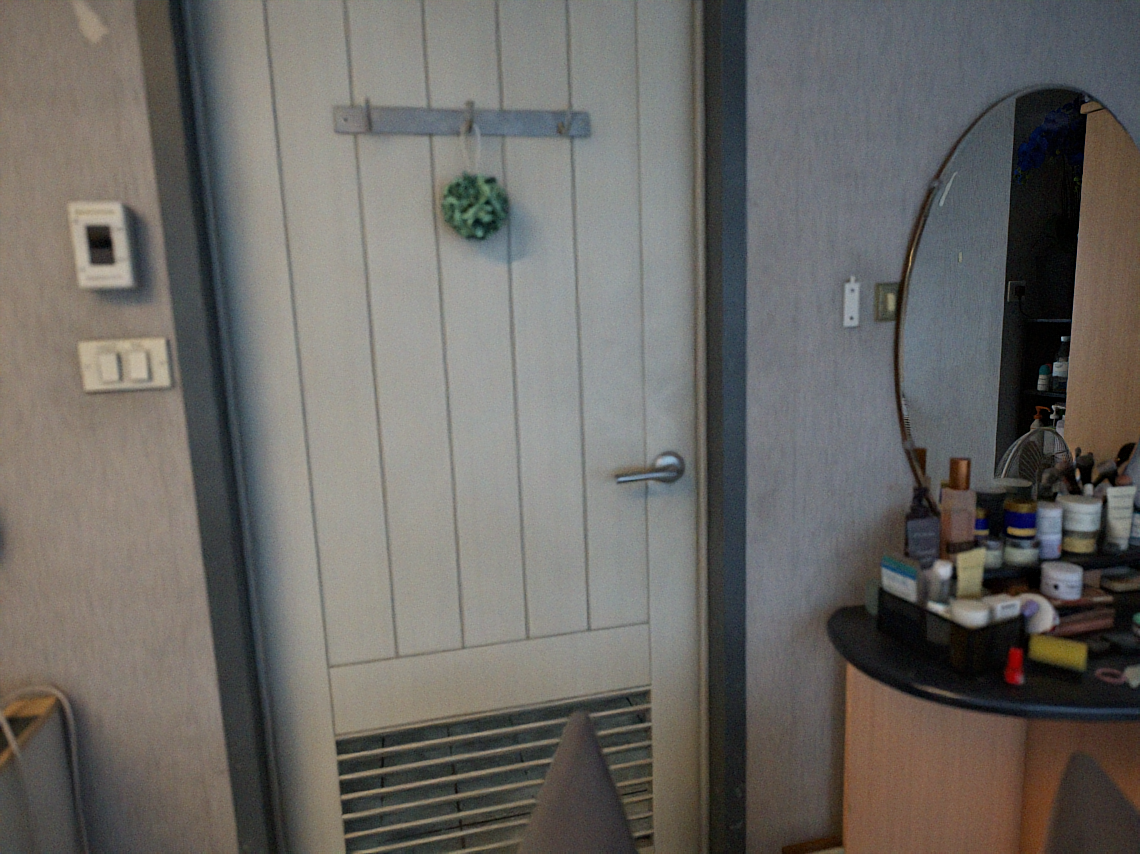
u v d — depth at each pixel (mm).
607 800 927
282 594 1262
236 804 1201
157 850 1189
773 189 1265
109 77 1015
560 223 1283
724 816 1428
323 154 1178
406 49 1184
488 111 1223
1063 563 1305
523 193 1260
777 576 1382
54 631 1104
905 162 1316
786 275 1295
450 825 1885
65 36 996
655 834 1508
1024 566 1345
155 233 1057
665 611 1438
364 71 1174
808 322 1318
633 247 1319
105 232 1004
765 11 1216
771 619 1393
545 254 1285
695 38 1271
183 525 1124
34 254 1026
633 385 1358
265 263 1178
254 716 1203
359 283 1220
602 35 1252
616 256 1315
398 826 1376
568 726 1033
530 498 1344
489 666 1370
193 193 1067
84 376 1055
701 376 1354
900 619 1251
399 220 1220
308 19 1145
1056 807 900
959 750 1488
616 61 1264
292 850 1334
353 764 2157
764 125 1244
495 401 1303
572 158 1274
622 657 1431
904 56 1285
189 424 1099
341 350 1229
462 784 2047
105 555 1105
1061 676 1121
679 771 1499
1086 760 914
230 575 1145
